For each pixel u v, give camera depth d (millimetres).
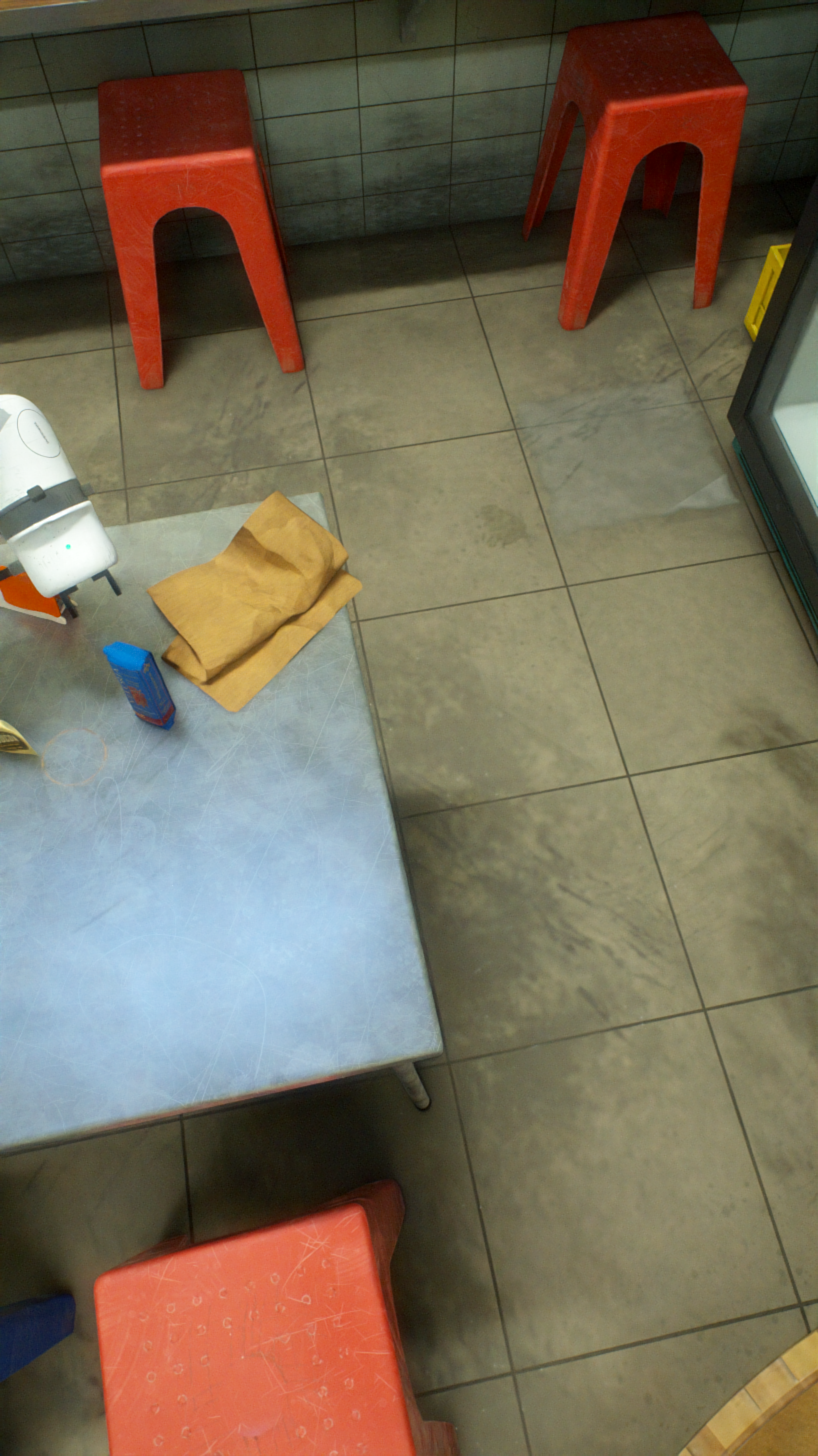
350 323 2227
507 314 2239
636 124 1862
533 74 2103
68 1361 1338
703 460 2046
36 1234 1407
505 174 2291
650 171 2302
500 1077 1501
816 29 2138
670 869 1649
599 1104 1484
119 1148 1458
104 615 1019
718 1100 1486
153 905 882
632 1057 1514
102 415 2104
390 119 2128
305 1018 837
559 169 2240
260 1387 939
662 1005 1549
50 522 833
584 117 1940
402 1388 947
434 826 1684
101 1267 1388
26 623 1015
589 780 1722
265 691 979
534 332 2213
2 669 991
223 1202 1425
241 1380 941
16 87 1930
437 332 2214
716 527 1968
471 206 2346
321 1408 933
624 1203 1424
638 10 2032
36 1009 841
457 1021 1539
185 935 869
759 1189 1432
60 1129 798
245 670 987
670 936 1598
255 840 909
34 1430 1304
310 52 1979
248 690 976
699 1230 1408
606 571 1921
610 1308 1365
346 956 860
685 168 2369
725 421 2094
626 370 2161
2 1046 827
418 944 866
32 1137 796
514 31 2020
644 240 2350
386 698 1796
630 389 2135
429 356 2181
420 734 1763
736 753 1745
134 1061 821
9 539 837
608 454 2053
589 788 1715
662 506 1992
